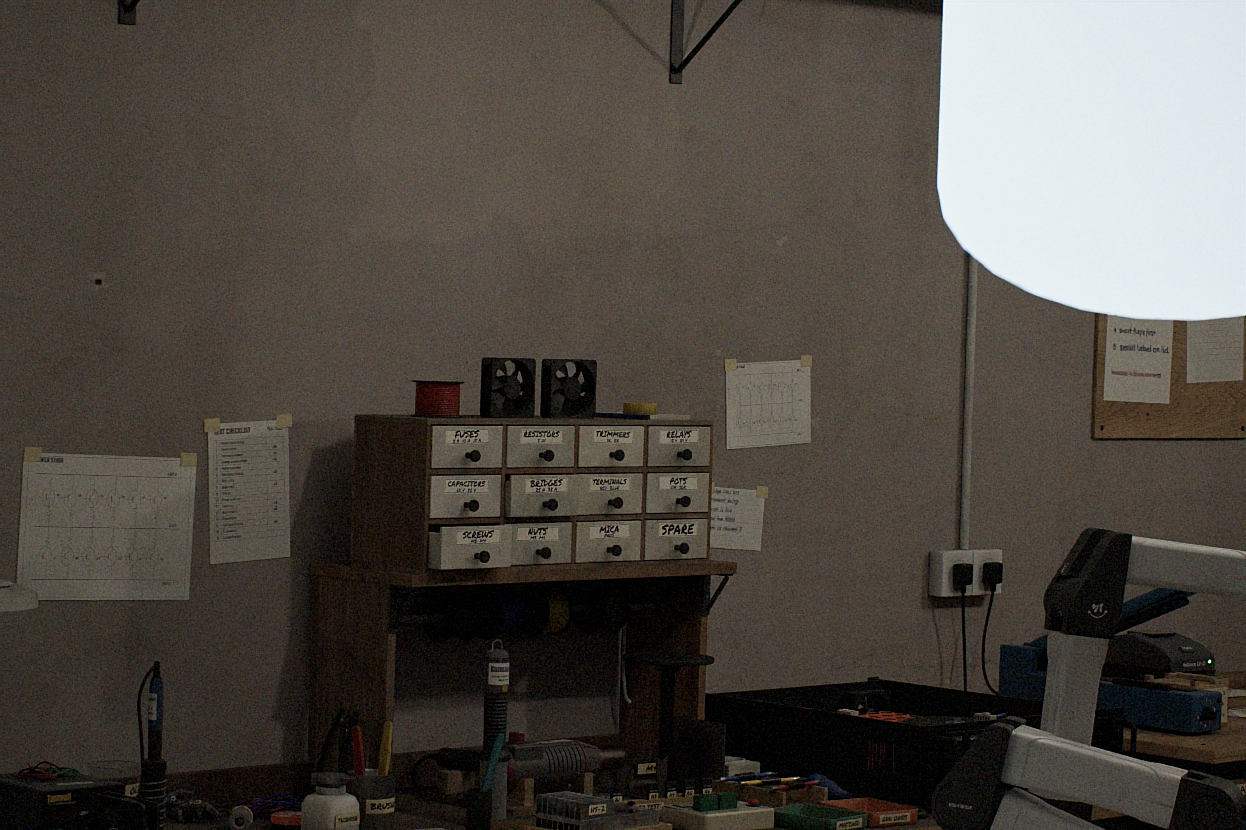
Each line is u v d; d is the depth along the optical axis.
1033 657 5.746
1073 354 6.238
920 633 5.954
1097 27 0.719
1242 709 5.899
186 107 4.748
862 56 5.778
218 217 4.797
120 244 4.676
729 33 5.538
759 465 5.634
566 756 4.906
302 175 4.904
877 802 4.927
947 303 5.970
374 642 4.815
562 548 4.947
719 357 5.554
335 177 4.949
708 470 5.167
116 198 4.668
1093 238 0.726
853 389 5.798
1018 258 0.748
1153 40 0.714
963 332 6.005
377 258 5.013
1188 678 5.692
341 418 4.976
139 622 4.726
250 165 4.834
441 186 5.099
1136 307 0.752
